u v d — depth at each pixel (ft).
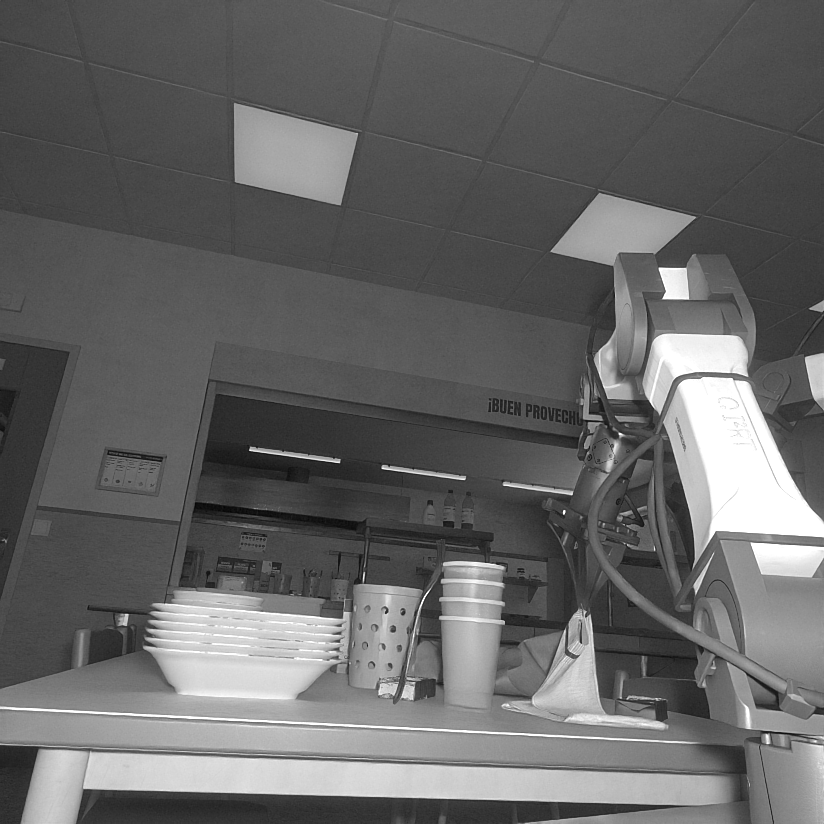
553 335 14.869
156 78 9.216
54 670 10.449
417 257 13.005
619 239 11.871
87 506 11.316
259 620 2.085
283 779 1.802
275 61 8.762
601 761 1.824
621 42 8.088
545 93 8.920
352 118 9.624
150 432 11.968
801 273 12.506
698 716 2.923
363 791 1.842
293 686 2.149
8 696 1.703
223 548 19.657
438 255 12.880
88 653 3.262
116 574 11.101
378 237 12.453
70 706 1.615
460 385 13.807
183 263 13.154
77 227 12.830
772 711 0.917
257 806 4.173
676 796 2.059
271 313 13.298
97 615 10.840
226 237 12.854
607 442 2.460
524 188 10.802
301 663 2.115
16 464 11.240
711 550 1.118
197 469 12.054
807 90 8.547
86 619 10.782
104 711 1.579
